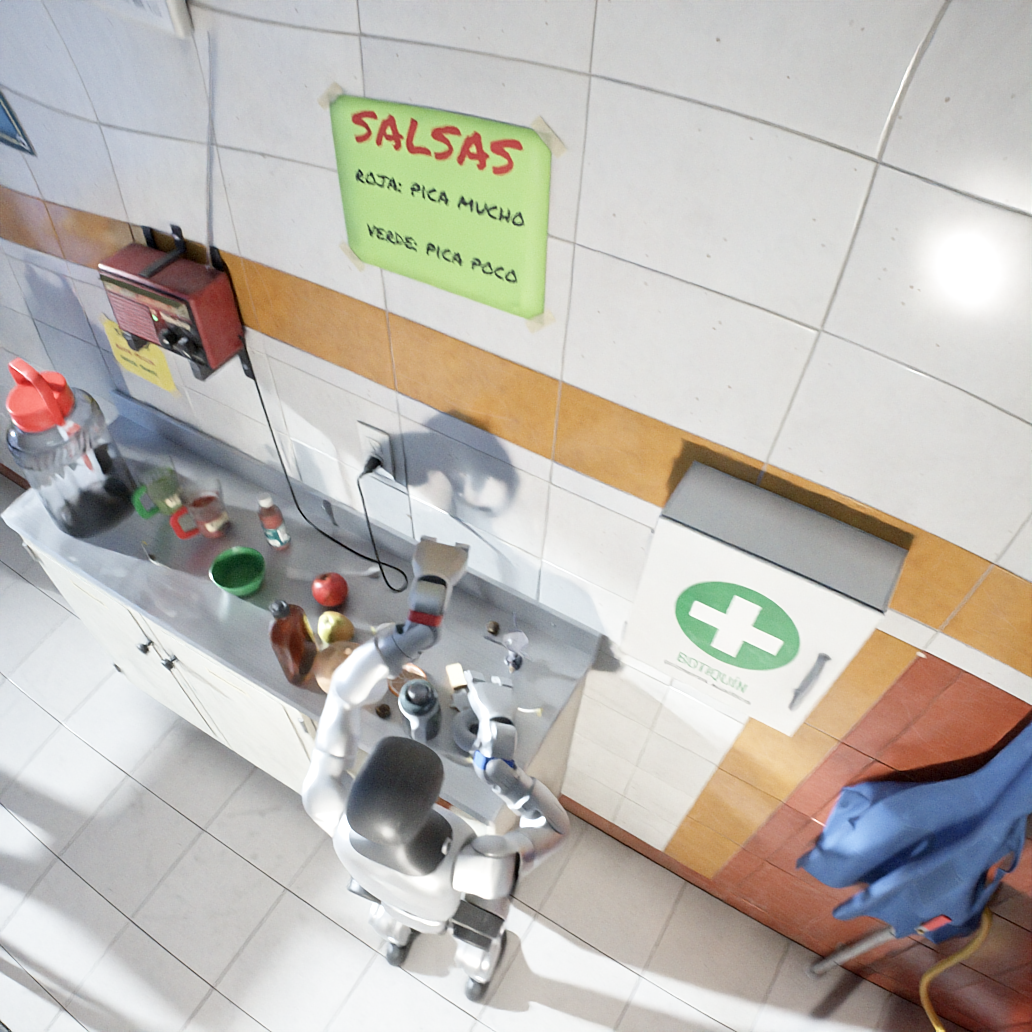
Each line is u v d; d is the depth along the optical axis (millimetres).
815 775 1447
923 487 884
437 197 948
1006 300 670
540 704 1475
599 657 1555
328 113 930
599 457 1137
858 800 1427
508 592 1530
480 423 1225
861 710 1238
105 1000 1962
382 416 1354
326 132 956
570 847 2243
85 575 1647
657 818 1988
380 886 1177
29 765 2345
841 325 796
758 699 1156
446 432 1288
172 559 1659
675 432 1026
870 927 1792
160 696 2269
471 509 1414
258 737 1928
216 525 1659
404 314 1139
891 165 642
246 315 1350
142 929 2084
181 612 1581
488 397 1171
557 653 1542
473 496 1381
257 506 1750
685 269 848
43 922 2071
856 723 1272
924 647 1067
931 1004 1789
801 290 792
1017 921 1424
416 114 868
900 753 1262
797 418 912
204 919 2107
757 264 798
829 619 952
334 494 1654
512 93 790
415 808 963
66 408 1473
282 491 1740
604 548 1287
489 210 923
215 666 1626
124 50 1010
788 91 640
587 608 1447
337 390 1370
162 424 1824
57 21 1047
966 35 553
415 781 969
